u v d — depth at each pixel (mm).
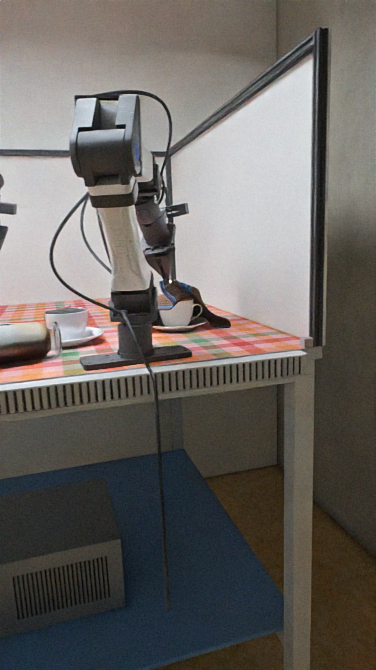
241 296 1260
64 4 1692
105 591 1122
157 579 1234
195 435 2164
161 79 1833
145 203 935
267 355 854
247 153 1138
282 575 1556
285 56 889
